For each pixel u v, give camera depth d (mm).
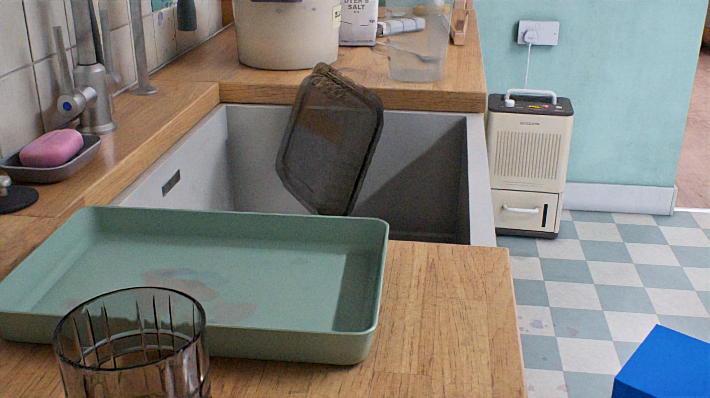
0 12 857
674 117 2727
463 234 981
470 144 1073
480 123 1168
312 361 511
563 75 2723
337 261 652
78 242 671
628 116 2751
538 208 2614
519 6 2645
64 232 649
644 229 2757
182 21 1124
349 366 516
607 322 2167
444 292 610
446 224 1294
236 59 1424
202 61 1408
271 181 1309
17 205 759
